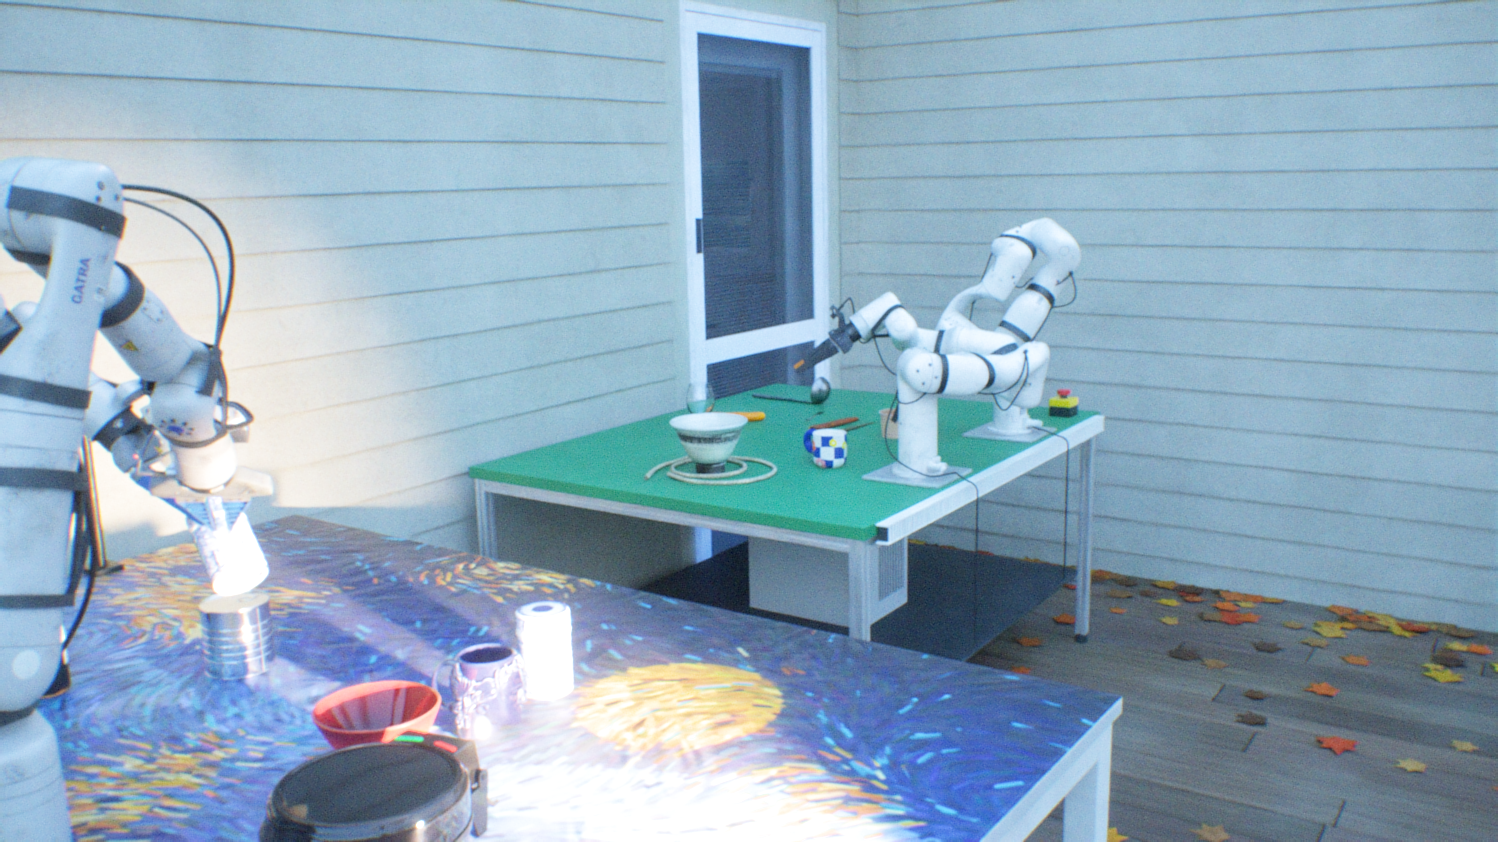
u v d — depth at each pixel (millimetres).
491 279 3466
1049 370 4762
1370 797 3011
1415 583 4158
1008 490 4944
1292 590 4392
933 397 3092
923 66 4838
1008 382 3081
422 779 1333
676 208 4128
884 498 2944
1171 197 4396
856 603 2767
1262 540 4424
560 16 3598
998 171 4739
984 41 4686
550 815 1467
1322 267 4157
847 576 3553
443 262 3321
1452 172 3896
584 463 3380
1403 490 4134
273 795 1299
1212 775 3147
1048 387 4779
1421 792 3026
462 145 3340
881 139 4992
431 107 3239
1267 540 4414
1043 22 4544
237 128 2784
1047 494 4854
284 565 2462
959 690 1795
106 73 2527
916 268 5003
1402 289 4034
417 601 2233
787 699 1779
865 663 1904
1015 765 1563
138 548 2681
